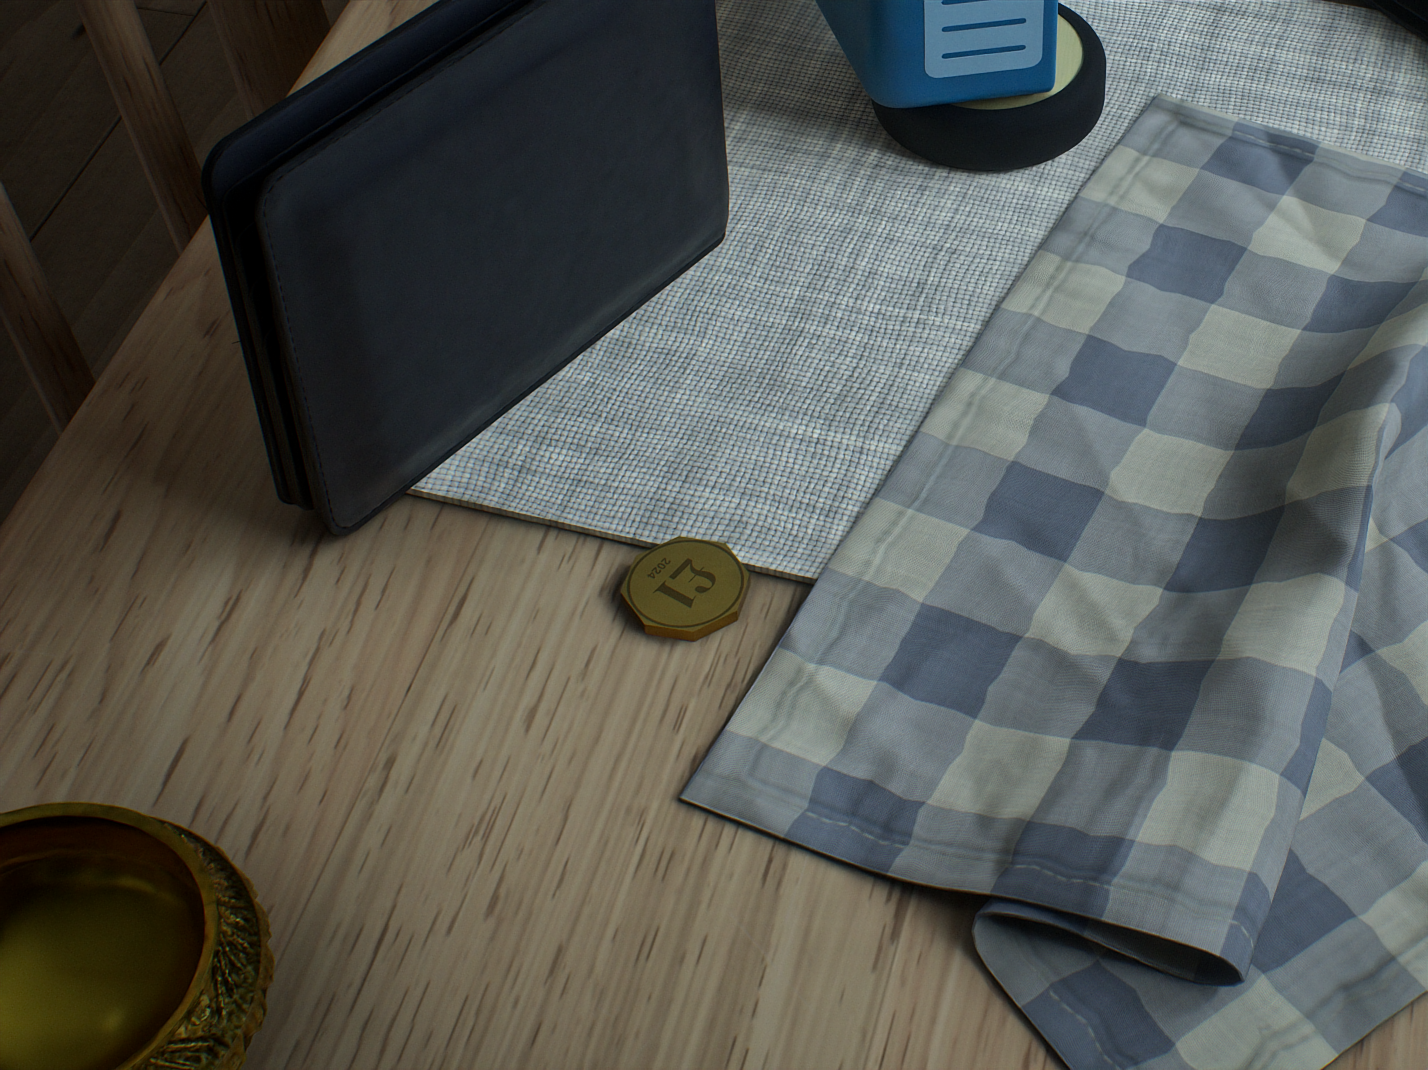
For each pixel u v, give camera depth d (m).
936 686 0.464
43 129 1.731
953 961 0.425
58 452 0.505
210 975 0.386
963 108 0.563
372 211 0.451
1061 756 0.448
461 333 0.485
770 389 0.519
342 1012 0.415
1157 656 0.462
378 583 0.482
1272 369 0.524
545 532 0.492
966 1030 0.415
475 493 0.496
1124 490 0.499
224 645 0.470
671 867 0.437
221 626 0.473
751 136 0.578
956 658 0.469
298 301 0.448
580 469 0.501
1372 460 0.473
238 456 0.505
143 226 1.661
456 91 0.459
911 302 0.539
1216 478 0.500
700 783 0.448
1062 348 0.528
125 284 1.620
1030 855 0.430
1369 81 0.599
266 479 0.500
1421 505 0.498
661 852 0.439
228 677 0.464
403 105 0.450
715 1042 0.412
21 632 0.471
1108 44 0.607
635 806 0.446
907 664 0.468
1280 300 0.541
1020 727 0.456
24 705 0.459
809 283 0.543
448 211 0.468
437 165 0.460
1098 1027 0.415
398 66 0.464
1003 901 0.425
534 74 0.472
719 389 0.519
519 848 0.439
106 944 0.414
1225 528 0.487
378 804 0.445
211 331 0.531
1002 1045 0.413
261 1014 0.392
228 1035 0.386
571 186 0.495
